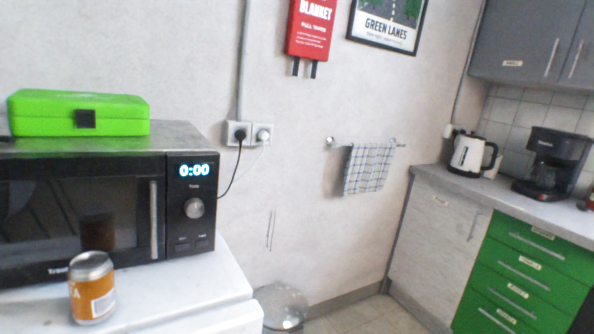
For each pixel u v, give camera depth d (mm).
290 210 1302
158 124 808
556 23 1301
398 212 1757
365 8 1168
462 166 1581
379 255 1797
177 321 527
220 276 652
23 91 595
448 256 1509
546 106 1597
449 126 1694
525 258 1212
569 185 1389
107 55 782
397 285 1879
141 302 548
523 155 1700
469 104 1800
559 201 1392
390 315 1743
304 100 1160
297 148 1216
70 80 756
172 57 867
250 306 587
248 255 1257
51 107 555
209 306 579
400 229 1776
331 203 1426
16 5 656
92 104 593
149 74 850
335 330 1580
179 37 860
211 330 523
